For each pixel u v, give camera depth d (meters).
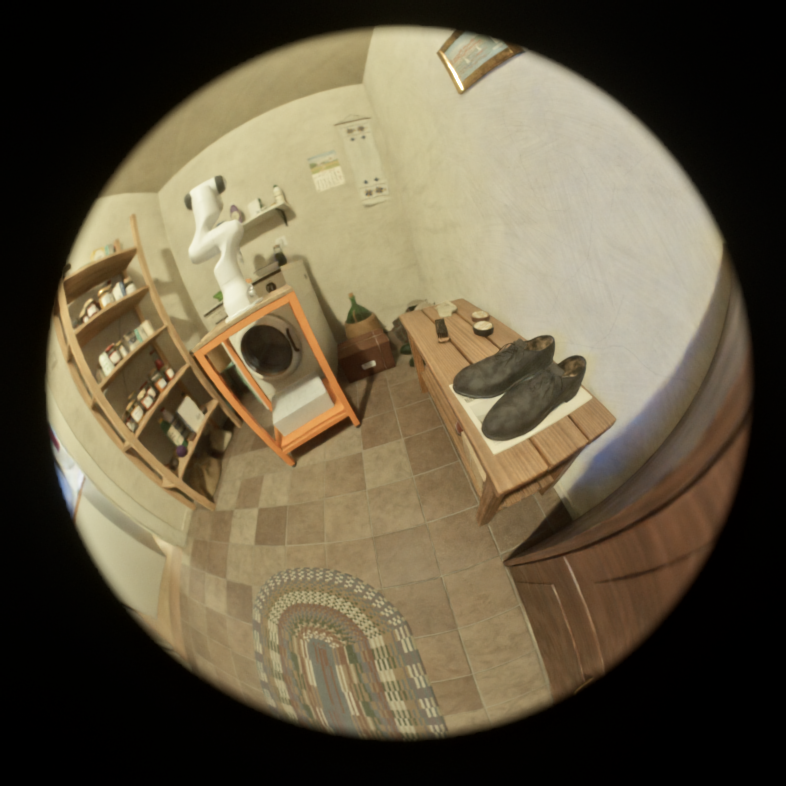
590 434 0.301
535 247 0.408
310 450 1.038
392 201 1.253
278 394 1.070
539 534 0.498
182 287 1.101
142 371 0.682
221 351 1.189
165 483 0.618
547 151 0.186
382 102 0.524
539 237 0.377
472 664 0.208
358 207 1.238
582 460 0.448
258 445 1.152
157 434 0.731
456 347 0.650
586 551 0.123
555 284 0.401
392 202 1.258
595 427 0.306
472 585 0.442
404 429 1.014
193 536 0.639
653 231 0.096
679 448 0.055
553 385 0.329
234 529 0.703
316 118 0.648
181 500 0.717
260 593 0.454
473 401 0.449
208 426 1.256
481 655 0.229
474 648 0.259
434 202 0.807
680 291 0.094
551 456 0.304
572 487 0.500
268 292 0.945
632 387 0.256
